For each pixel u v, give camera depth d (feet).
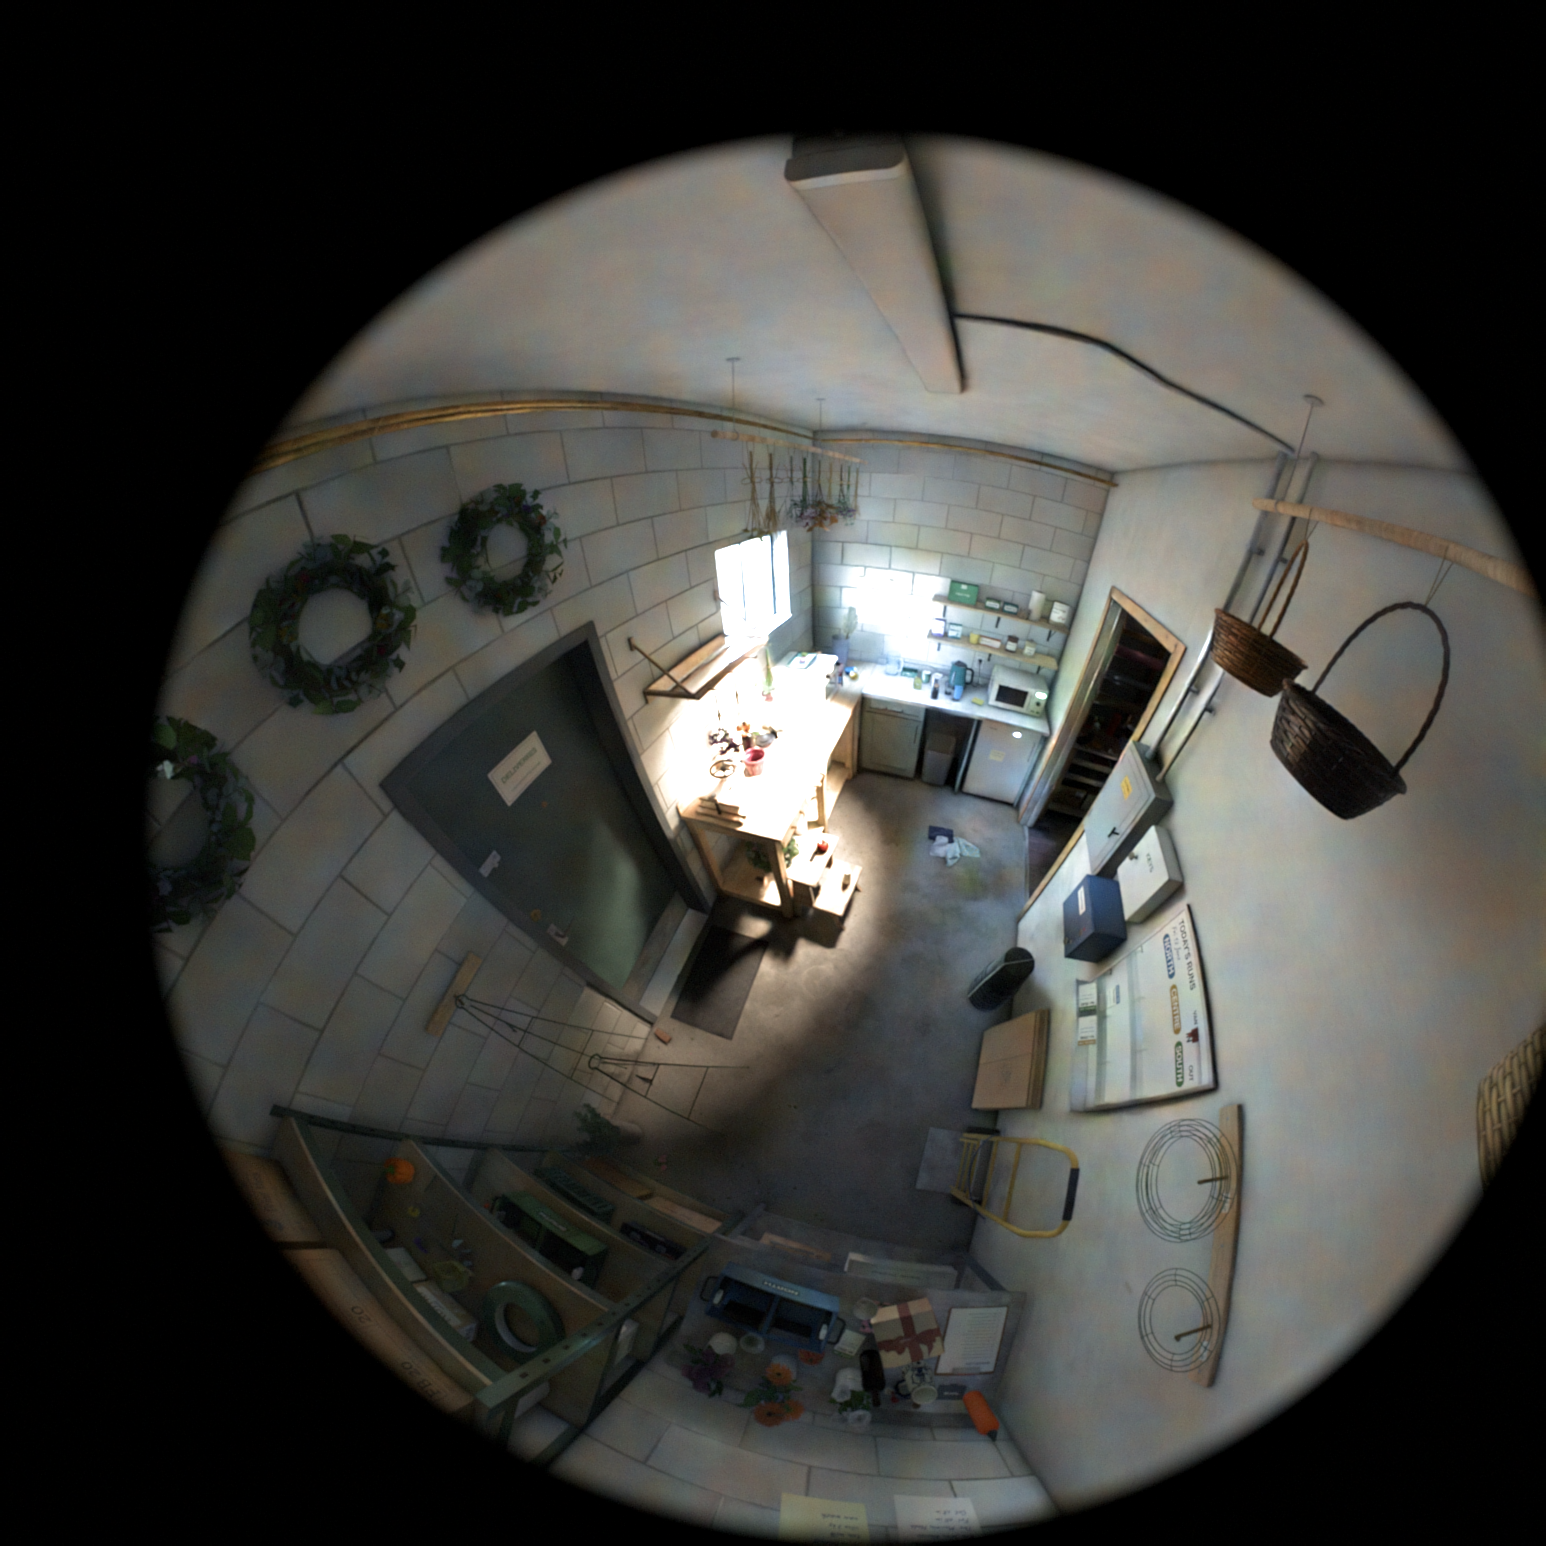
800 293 0.945
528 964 3.687
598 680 4.054
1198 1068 2.169
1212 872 2.830
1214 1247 1.044
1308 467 0.972
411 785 2.225
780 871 7.309
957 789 11.557
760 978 7.789
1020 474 6.070
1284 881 1.903
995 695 9.514
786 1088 6.346
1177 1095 2.265
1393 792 0.731
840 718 8.926
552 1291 1.137
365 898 1.613
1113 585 5.830
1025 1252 3.014
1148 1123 2.487
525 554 2.345
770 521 4.277
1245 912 2.276
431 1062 2.137
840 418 4.900
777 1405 1.060
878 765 11.612
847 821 10.801
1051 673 9.756
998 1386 1.443
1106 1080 3.419
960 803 11.507
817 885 9.404
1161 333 0.660
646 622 4.493
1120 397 1.765
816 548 8.691
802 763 7.788
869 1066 6.731
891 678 10.425
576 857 4.919
